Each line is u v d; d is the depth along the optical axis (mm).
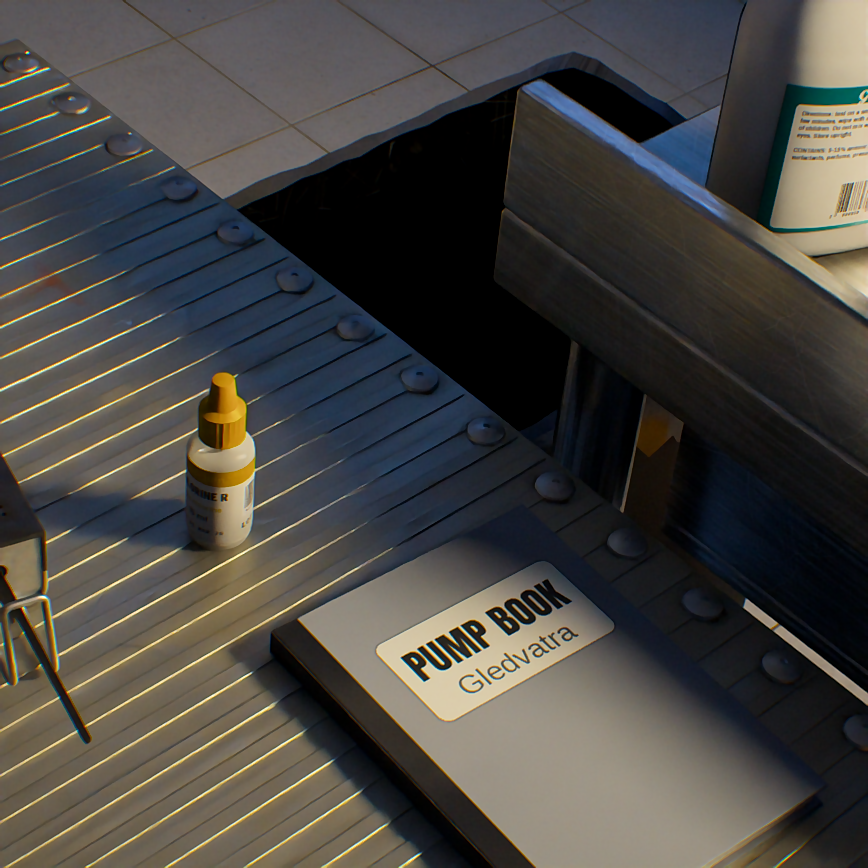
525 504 896
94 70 2458
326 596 847
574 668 819
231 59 2507
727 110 894
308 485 890
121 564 845
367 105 2472
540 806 769
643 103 1322
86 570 842
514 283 941
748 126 883
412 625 825
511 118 1333
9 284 959
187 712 796
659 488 1235
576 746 791
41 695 793
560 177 891
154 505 871
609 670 820
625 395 972
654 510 1247
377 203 1284
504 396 1495
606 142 866
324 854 757
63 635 815
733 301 847
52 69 1084
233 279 980
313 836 763
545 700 805
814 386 834
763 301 835
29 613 821
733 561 1025
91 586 835
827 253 925
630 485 1206
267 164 2368
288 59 2521
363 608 828
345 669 805
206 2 2589
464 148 1314
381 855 760
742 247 831
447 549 856
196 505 842
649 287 879
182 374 930
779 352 840
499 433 923
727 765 793
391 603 832
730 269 841
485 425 925
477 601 838
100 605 829
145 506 870
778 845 783
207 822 761
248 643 824
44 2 2547
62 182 1017
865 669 991
